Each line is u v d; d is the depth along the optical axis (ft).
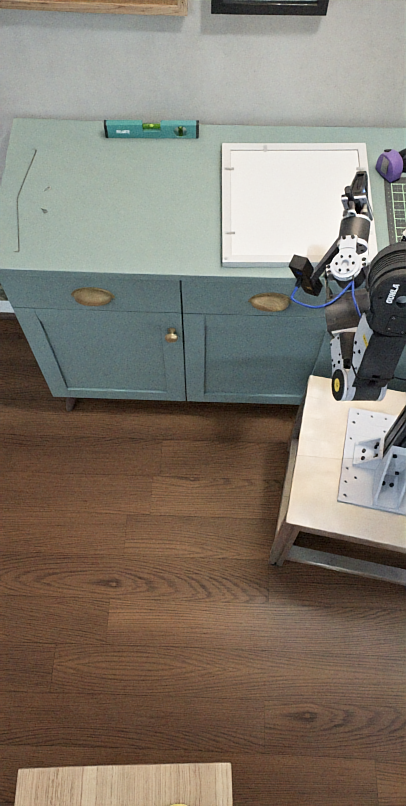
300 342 5.853
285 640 6.336
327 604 6.475
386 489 5.283
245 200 5.137
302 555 6.218
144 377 6.554
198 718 6.059
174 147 5.435
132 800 4.316
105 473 7.035
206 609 6.453
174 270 4.932
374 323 3.428
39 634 6.360
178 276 4.937
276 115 5.517
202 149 5.427
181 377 6.469
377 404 5.661
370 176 5.304
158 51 5.049
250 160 5.304
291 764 5.911
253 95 5.355
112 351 6.113
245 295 5.196
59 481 6.998
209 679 6.193
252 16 4.788
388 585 6.552
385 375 3.714
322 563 6.188
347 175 5.237
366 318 3.576
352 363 3.770
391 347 3.580
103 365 6.362
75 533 6.766
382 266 3.342
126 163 5.364
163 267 4.944
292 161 5.299
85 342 5.985
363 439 5.491
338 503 5.296
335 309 3.978
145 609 6.453
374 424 5.548
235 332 5.740
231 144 5.360
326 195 5.155
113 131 5.413
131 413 7.328
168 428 7.253
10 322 7.818
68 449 7.149
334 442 5.515
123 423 7.278
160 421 7.288
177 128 5.521
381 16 4.769
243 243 4.967
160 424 7.273
